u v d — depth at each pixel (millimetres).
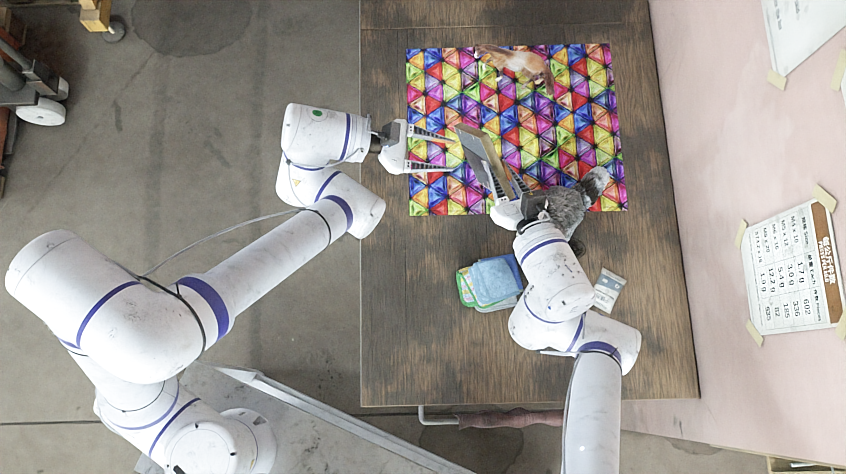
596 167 1582
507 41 1708
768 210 1175
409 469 1580
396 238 1573
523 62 1555
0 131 2483
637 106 1657
